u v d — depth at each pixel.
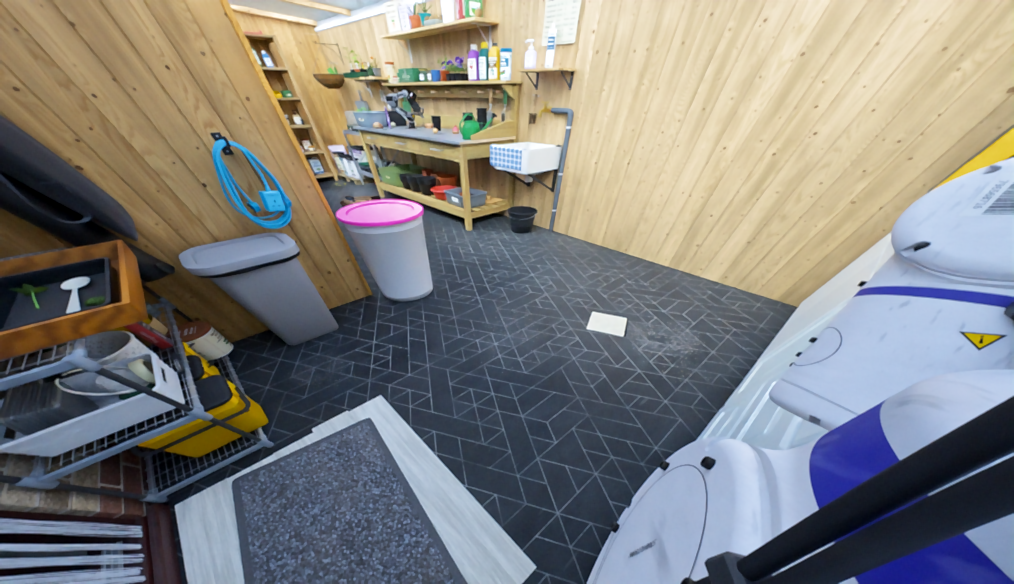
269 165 1.263
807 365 0.214
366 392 1.383
